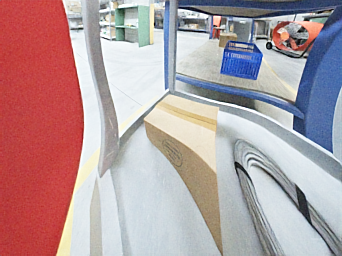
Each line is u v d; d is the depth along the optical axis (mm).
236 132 371
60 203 104
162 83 978
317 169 347
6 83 68
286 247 257
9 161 78
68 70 82
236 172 287
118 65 1266
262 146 347
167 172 280
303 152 363
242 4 510
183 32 4744
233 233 249
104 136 238
